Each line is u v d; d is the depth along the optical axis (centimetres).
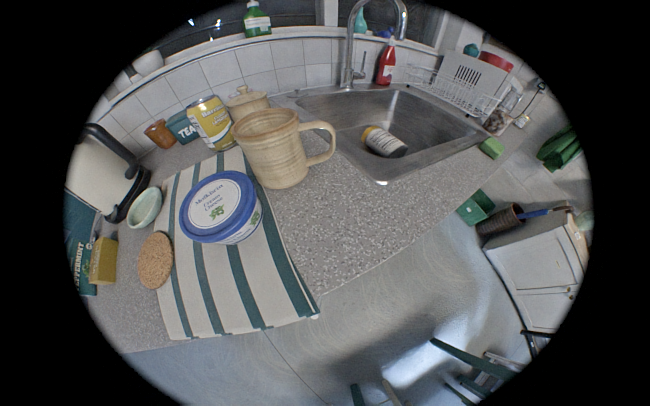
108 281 10.7
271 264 15.6
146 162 27.1
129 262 14.4
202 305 12.8
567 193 34.9
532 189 60.7
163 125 23.3
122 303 10.6
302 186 20.7
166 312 11.6
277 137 13.0
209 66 21.1
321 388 56.7
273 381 58.2
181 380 43.2
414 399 44.8
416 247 105.5
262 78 32.4
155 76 14.3
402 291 90.9
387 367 64.0
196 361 58.0
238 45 19.3
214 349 66.6
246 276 14.9
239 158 23.6
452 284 90.2
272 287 14.4
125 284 12.4
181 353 58.8
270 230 17.4
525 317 55.5
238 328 12.0
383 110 53.7
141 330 9.4
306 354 71.1
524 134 43.7
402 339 74.2
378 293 91.2
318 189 20.4
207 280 14.3
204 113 16.4
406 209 18.9
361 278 96.4
